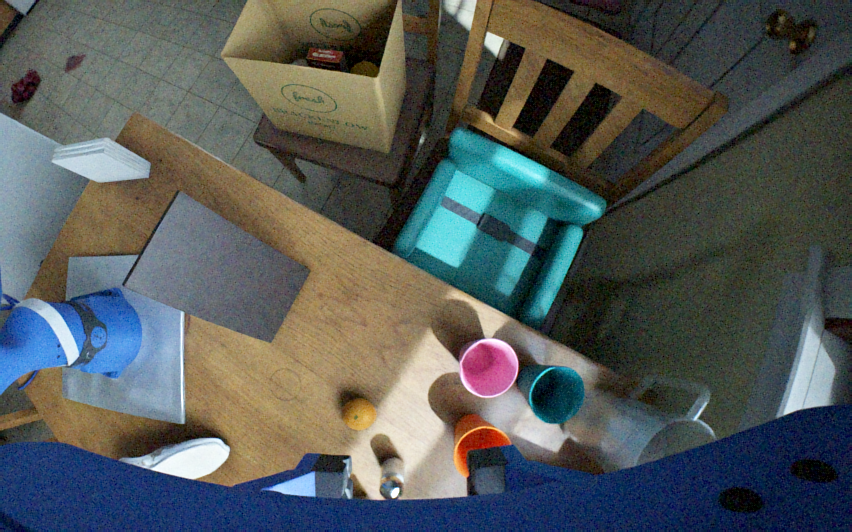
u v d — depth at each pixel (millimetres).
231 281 516
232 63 761
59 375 702
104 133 1984
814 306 159
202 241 482
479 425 369
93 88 2169
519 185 621
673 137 411
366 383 517
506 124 708
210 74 1857
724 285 327
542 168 577
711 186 443
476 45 597
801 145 242
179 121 1816
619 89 440
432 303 528
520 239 665
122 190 814
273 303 568
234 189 716
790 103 269
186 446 510
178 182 767
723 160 424
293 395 545
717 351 286
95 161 710
